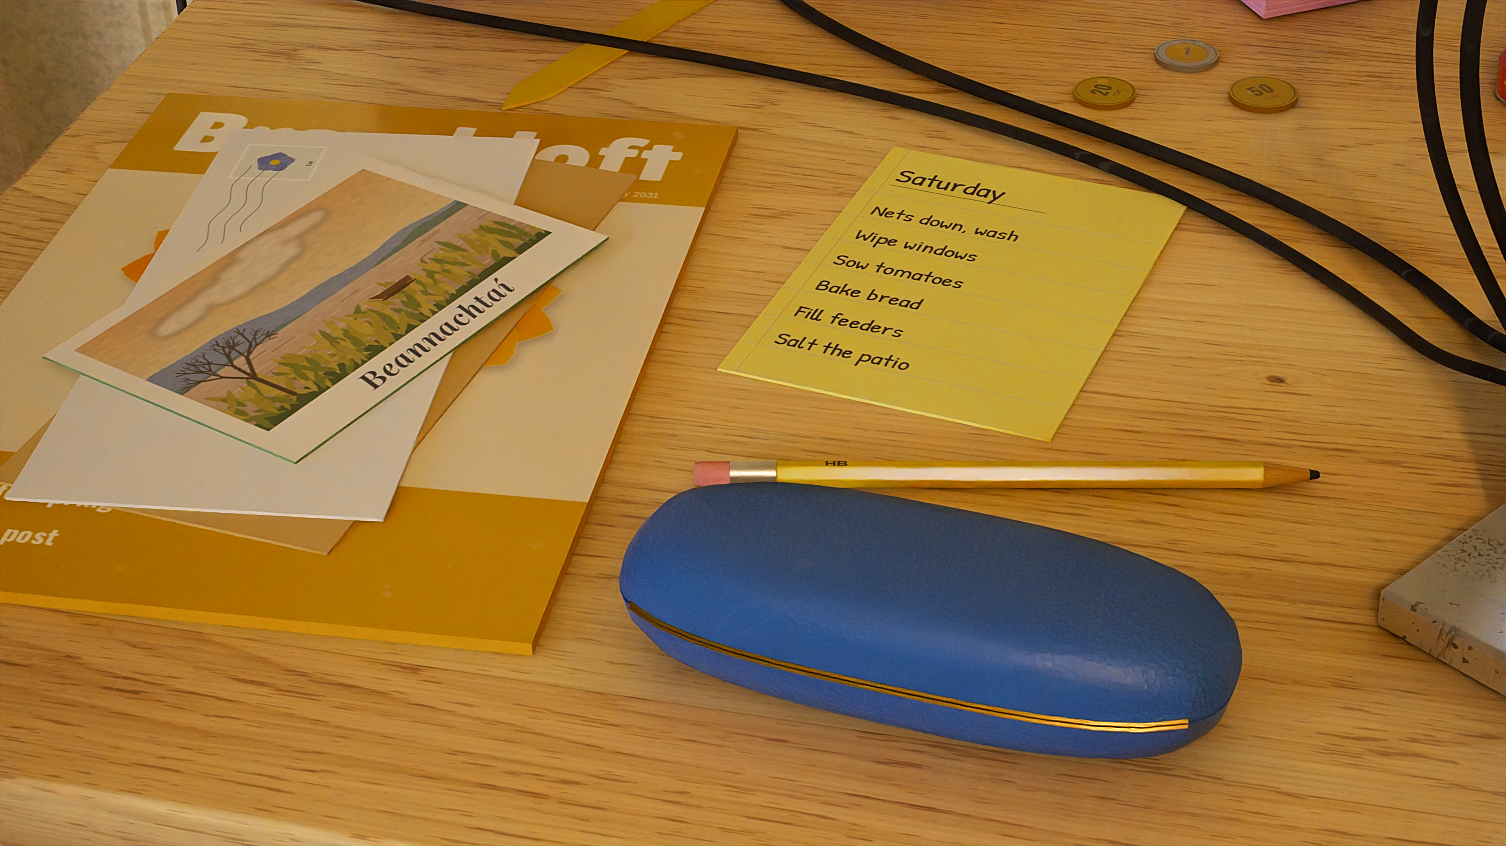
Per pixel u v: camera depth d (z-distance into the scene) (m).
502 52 0.969
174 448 0.751
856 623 0.632
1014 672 0.621
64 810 0.645
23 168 1.345
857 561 0.646
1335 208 0.858
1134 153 0.892
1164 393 0.771
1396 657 0.668
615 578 0.705
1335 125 0.905
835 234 0.850
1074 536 0.654
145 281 0.829
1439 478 0.732
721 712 0.658
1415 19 0.972
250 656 0.682
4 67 1.312
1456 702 0.653
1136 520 0.720
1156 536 0.713
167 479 0.739
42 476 0.741
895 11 0.989
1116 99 0.920
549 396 0.771
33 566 0.710
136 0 1.269
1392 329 0.790
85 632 0.692
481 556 0.708
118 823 0.642
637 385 0.779
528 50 0.970
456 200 0.864
